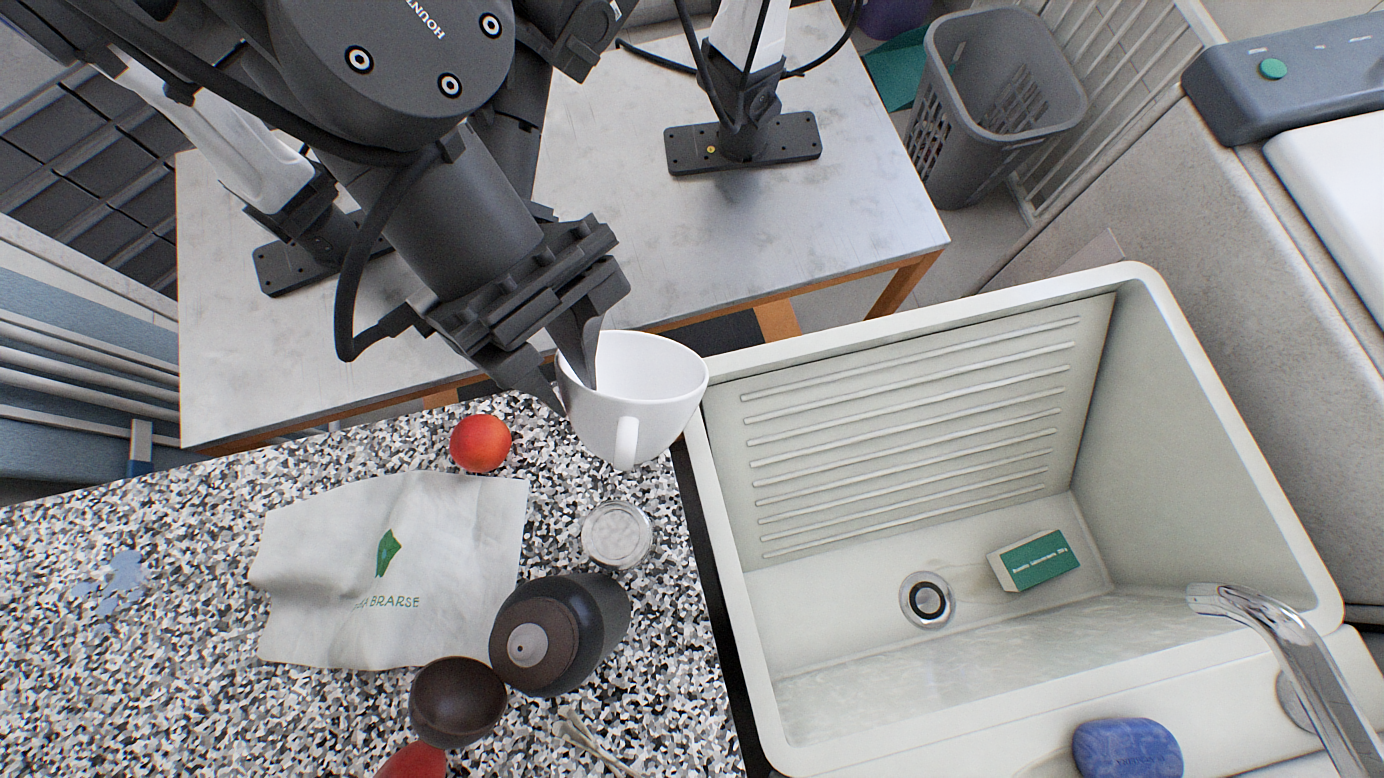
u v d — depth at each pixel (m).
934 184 1.586
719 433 0.688
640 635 0.500
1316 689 0.297
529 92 0.409
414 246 0.220
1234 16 1.090
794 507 0.770
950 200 1.606
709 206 0.689
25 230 0.940
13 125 0.996
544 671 0.306
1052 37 1.393
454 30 0.147
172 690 0.494
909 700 0.569
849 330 0.638
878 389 0.689
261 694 0.491
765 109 0.605
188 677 0.496
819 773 0.509
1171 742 0.485
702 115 0.731
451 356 0.636
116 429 0.927
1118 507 0.762
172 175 1.242
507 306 0.212
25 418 0.809
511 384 0.221
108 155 1.135
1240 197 0.597
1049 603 0.800
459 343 0.212
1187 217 0.656
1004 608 0.800
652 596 0.510
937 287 1.591
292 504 0.541
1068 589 0.806
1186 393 0.630
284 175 0.511
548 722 0.481
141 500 0.544
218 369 0.637
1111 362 0.720
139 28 0.145
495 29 0.153
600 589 0.401
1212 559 0.645
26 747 0.482
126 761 0.478
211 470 0.552
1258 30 1.057
